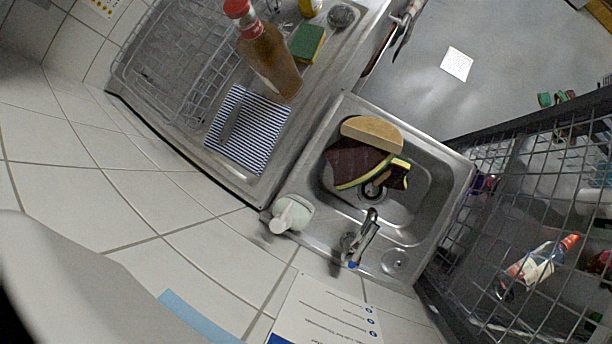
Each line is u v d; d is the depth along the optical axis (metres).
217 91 0.555
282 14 0.590
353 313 0.296
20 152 0.111
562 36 1.602
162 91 0.529
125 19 0.470
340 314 0.279
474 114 1.467
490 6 1.620
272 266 0.328
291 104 0.549
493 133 0.619
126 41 0.449
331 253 0.482
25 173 0.105
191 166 0.520
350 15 0.551
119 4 0.422
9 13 0.134
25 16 0.179
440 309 0.390
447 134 1.444
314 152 0.552
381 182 0.615
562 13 1.652
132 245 0.176
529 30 1.594
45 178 0.130
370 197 0.655
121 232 0.177
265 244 0.389
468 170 0.547
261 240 0.395
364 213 0.640
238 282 0.242
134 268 0.150
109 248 0.146
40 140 0.156
